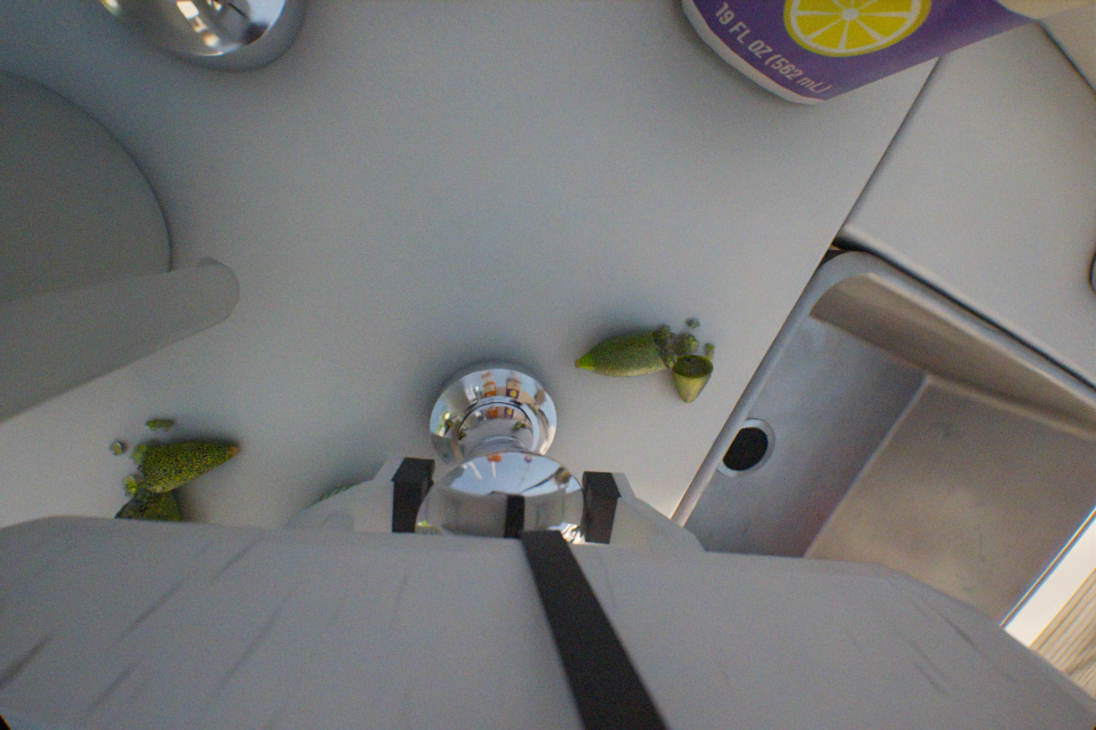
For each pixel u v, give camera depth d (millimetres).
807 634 69
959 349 281
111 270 137
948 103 180
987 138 189
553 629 56
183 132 129
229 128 131
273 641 56
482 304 166
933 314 223
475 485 103
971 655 68
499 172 151
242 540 74
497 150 149
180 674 51
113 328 143
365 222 148
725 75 157
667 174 165
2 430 146
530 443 162
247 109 131
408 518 115
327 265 150
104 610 57
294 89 131
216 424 161
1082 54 176
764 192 176
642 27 146
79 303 139
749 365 204
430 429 166
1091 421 329
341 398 167
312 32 128
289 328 154
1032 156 198
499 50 139
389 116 139
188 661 53
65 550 66
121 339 145
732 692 58
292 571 68
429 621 62
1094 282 232
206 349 151
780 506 479
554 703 53
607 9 142
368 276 154
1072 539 330
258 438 166
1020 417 379
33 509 157
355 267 152
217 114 130
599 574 76
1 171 123
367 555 73
